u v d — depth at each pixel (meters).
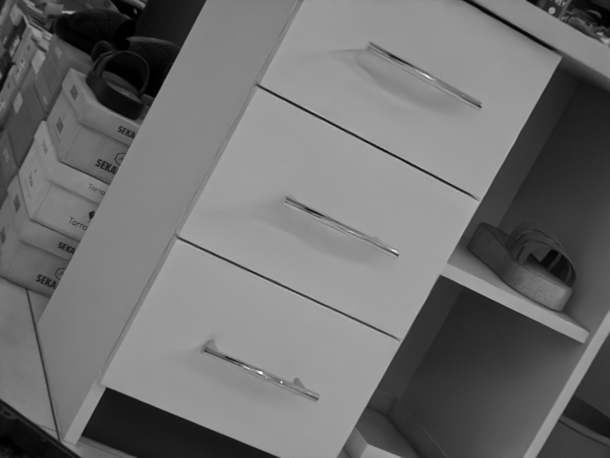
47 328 2.129
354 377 1.869
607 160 2.129
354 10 1.727
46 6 3.999
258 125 1.737
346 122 1.765
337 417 1.879
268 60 1.731
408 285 1.851
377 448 1.957
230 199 1.755
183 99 1.998
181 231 1.751
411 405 2.339
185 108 1.968
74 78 2.478
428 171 1.813
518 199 2.316
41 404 1.892
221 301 1.790
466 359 2.246
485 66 1.792
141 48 2.629
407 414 2.248
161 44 2.656
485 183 1.838
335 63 1.740
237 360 1.773
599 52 1.805
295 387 1.803
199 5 4.041
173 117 2.004
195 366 1.806
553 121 2.310
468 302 2.317
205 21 2.075
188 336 1.792
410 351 2.362
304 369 1.847
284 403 1.853
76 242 2.341
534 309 1.946
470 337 2.264
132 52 2.429
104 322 1.871
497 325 2.207
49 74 2.742
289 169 1.764
